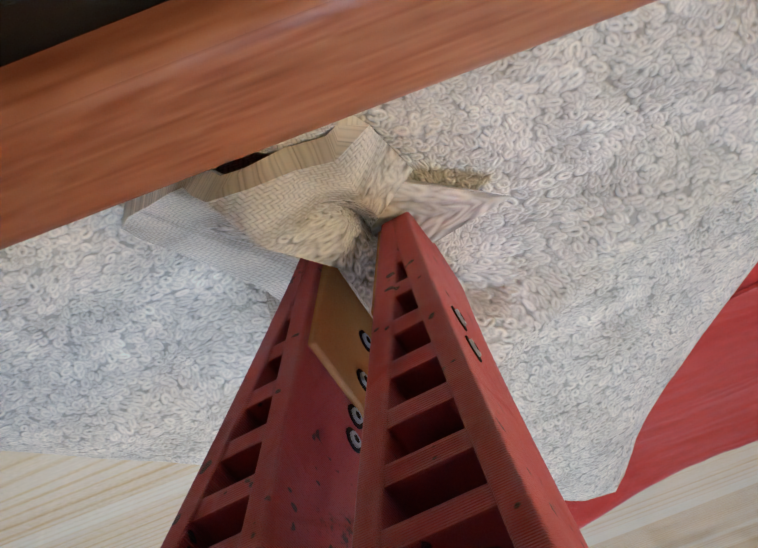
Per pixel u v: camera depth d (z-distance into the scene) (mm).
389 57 65
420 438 113
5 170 63
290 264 176
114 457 220
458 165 162
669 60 150
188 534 117
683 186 161
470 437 103
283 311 154
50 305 181
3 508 310
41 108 61
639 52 149
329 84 65
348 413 145
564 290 175
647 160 159
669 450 374
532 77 149
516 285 174
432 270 141
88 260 178
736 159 159
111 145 64
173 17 60
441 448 104
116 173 67
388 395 118
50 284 178
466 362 114
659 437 359
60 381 195
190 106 63
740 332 296
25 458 286
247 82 63
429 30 64
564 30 67
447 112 152
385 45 64
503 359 174
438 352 120
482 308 174
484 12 64
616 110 155
